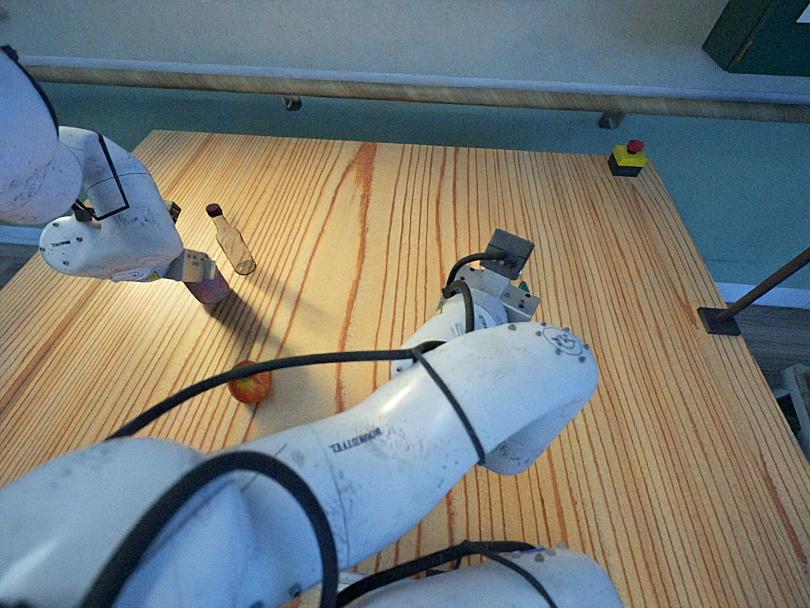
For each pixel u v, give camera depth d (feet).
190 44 3.472
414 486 0.634
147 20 3.342
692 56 3.137
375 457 0.639
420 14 3.092
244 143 3.546
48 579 0.284
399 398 0.704
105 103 4.062
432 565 0.727
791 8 2.420
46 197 0.958
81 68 3.538
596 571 0.723
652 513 1.712
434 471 0.633
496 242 1.182
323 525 0.484
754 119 3.241
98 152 1.300
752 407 2.015
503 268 1.184
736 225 4.532
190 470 0.363
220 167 3.313
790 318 5.499
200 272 2.010
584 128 3.740
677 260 2.660
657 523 1.688
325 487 0.581
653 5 2.886
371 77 3.532
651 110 3.255
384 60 3.412
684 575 1.575
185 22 3.324
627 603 1.519
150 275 1.742
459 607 0.584
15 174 0.673
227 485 0.398
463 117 3.776
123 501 0.333
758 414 1.992
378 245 2.739
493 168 3.320
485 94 3.306
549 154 3.455
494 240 1.184
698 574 1.577
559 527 1.678
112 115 4.175
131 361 2.165
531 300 1.334
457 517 1.700
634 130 3.704
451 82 3.494
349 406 2.009
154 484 0.353
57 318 2.343
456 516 1.702
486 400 0.657
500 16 3.046
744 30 2.641
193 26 3.344
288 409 1.998
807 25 2.483
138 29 3.412
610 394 2.056
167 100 3.958
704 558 1.611
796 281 5.220
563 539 1.650
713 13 2.889
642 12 2.929
